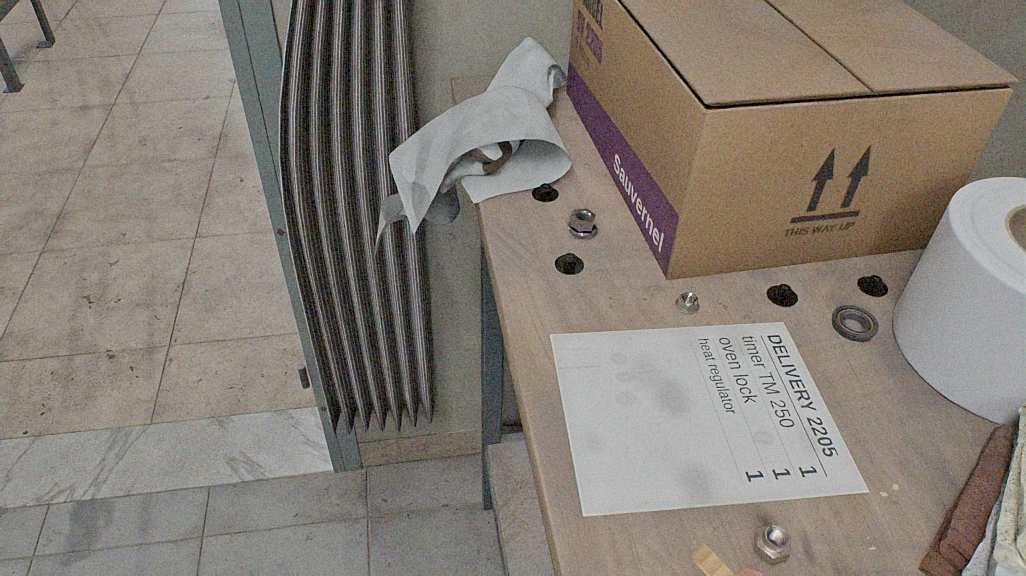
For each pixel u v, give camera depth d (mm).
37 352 1638
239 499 1379
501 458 1209
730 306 563
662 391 497
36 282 1811
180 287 1811
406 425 1371
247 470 1427
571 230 615
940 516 431
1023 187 507
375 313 1102
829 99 738
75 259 1880
